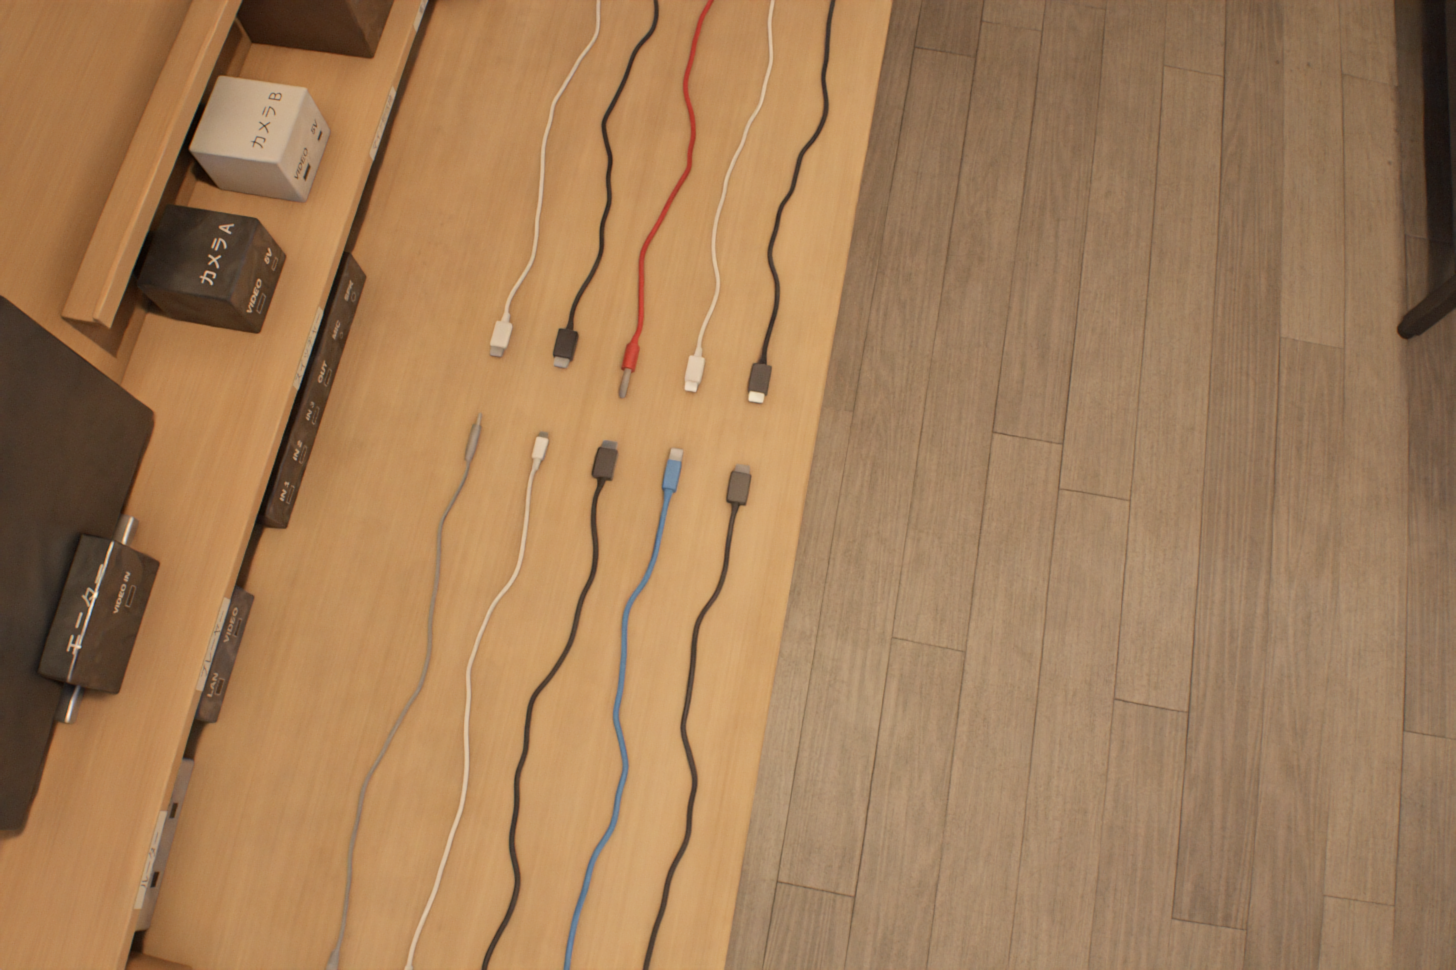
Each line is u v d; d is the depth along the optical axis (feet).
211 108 3.097
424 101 3.892
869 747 5.656
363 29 3.285
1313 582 5.914
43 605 2.590
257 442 3.026
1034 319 6.377
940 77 6.874
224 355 3.103
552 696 3.273
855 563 5.945
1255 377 6.269
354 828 3.151
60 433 2.554
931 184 6.647
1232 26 7.001
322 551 3.405
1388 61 6.939
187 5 3.042
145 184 2.840
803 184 3.794
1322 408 6.214
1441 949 5.342
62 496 2.601
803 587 5.905
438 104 3.888
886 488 6.073
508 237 3.731
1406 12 7.063
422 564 3.393
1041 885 5.457
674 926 3.084
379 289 3.673
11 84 2.427
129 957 2.953
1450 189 6.657
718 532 3.424
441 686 3.282
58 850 2.700
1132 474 6.100
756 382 3.536
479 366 3.590
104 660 2.723
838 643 5.815
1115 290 6.433
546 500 3.455
